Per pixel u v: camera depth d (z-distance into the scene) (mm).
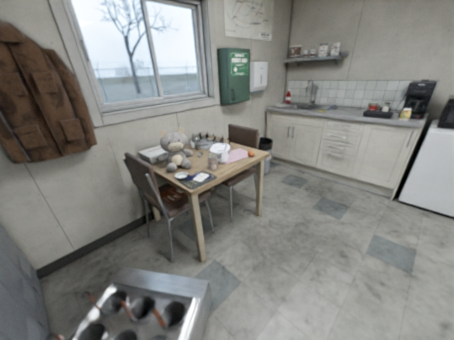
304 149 2878
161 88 1933
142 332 1034
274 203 2391
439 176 1961
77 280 1591
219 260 1704
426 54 2114
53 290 1525
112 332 1040
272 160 3424
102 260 1754
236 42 2307
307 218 2130
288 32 2933
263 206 2348
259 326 1255
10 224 1386
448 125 1879
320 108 2767
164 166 1675
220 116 2477
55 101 1264
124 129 1727
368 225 2000
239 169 1597
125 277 1326
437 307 1309
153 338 991
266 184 2792
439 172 1951
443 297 1363
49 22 1231
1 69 1074
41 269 1598
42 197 1467
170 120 2011
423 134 2356
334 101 2876
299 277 1536
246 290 1463
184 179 1451
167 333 1026
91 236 1802
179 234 1998
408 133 2020
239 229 2025
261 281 1520
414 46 2152
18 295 1049
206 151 1926
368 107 2441
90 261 1750
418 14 2053
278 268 1612
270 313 1319
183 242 1901
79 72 1394
